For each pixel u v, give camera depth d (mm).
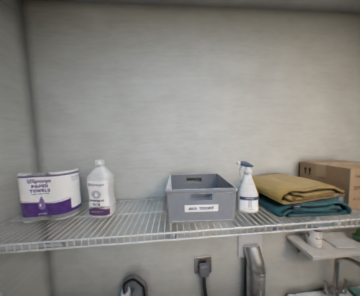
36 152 699
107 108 711
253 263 738
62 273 757
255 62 748
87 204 739
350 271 888
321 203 529
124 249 772
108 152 728
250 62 746
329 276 880
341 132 813
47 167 711
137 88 714
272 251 838
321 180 676
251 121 770
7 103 583
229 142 770
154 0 669
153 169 751
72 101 697
